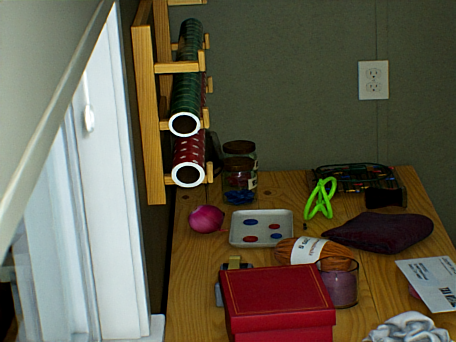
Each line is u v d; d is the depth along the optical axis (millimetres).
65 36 899
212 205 2481
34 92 742
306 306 1870
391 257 2327
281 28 2721
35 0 766
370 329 2030
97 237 1622
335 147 2852
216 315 2110
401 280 2219
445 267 2211
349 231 2376
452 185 2899
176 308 2145
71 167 1554
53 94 821
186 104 1852
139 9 2005
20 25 705
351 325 2048
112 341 1689
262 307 1873
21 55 702
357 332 2021
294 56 2751
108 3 1215
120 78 1528
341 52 2748
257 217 2560
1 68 638
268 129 2830
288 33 2726
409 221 2375
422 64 2762
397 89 2789
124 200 1598
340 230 2398
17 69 686
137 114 1898
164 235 2386
